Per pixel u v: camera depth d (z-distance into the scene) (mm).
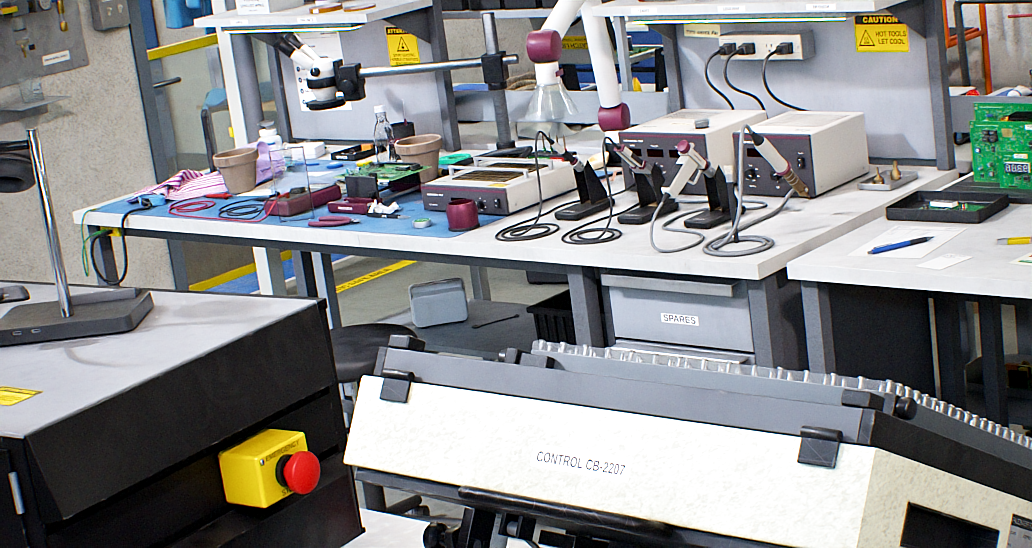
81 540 1721
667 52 4537
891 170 4151
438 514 5128
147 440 1761
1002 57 7161
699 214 3986
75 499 1685
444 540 1866
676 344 3911
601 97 4602
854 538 1388
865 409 1412
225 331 1899
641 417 1532
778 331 3703
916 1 4047
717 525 1464
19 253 6576
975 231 3637
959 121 4197
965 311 5109
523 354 1707
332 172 4896
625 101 4781
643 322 3932
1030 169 3824
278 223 4508
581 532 1893
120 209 4925
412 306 5718
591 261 3881
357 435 1721
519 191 4278
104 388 1764
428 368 1692
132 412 1755
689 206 4136
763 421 1465
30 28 6536
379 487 4825
